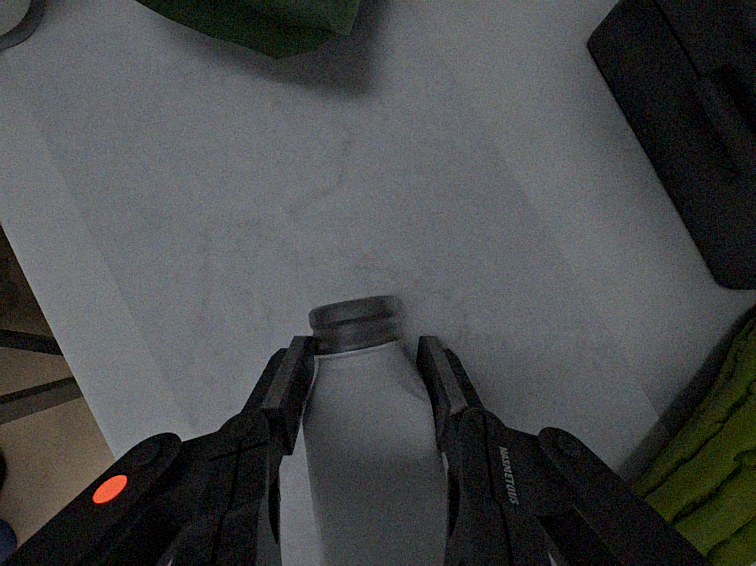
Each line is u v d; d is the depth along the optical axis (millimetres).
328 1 92
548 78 137
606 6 140
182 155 129
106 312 123
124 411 121
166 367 122
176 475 53
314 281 126
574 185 133
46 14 132
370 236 128
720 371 121
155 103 130
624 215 133
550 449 57
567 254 131
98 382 121
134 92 130
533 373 126
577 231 131
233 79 132
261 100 131
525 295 128
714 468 97
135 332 123
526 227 130
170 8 109
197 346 123
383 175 130
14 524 792
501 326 127
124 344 123
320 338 89
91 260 125
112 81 130
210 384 122
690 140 116
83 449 812
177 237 126
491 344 126
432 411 79
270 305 125
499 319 127
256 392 75
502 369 125
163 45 132
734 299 131
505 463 53
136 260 125
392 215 129
